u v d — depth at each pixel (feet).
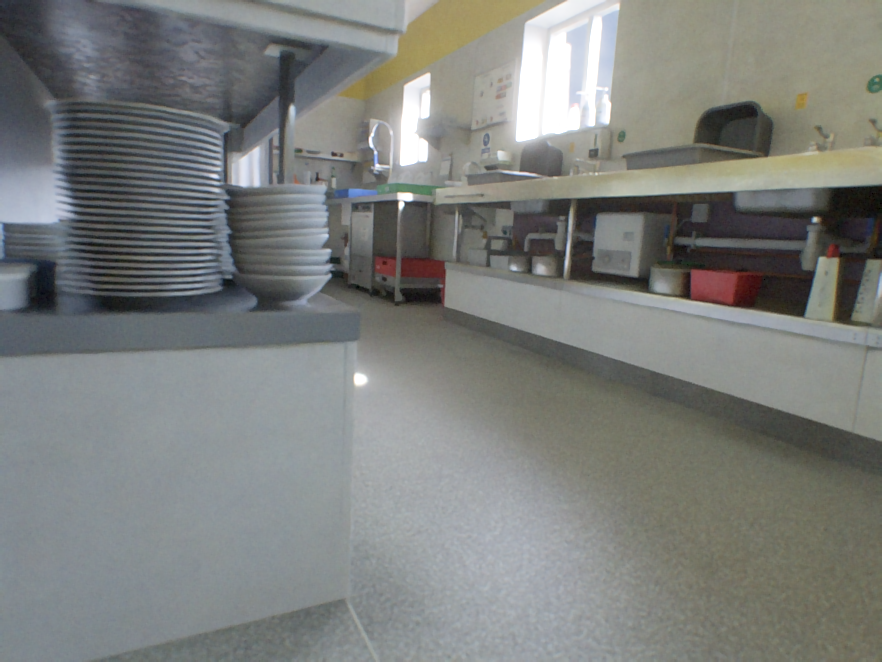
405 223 17.535
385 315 13.659
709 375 7.019
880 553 3.984
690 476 5.132
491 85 14.454
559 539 3.940
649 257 9.243
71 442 2.461
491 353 9.962
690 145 7.073
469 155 15.678
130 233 2.511
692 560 3.767
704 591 3.437
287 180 3.810
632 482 4.937
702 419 6.833
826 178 5.406
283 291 2.902
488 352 10.033
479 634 2.964
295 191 2.819
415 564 3.554
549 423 6.384
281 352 2.802
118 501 2.584
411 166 19.199
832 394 5.744
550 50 13.417
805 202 5.912
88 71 4.554
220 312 2.638
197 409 2.670
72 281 2.646
